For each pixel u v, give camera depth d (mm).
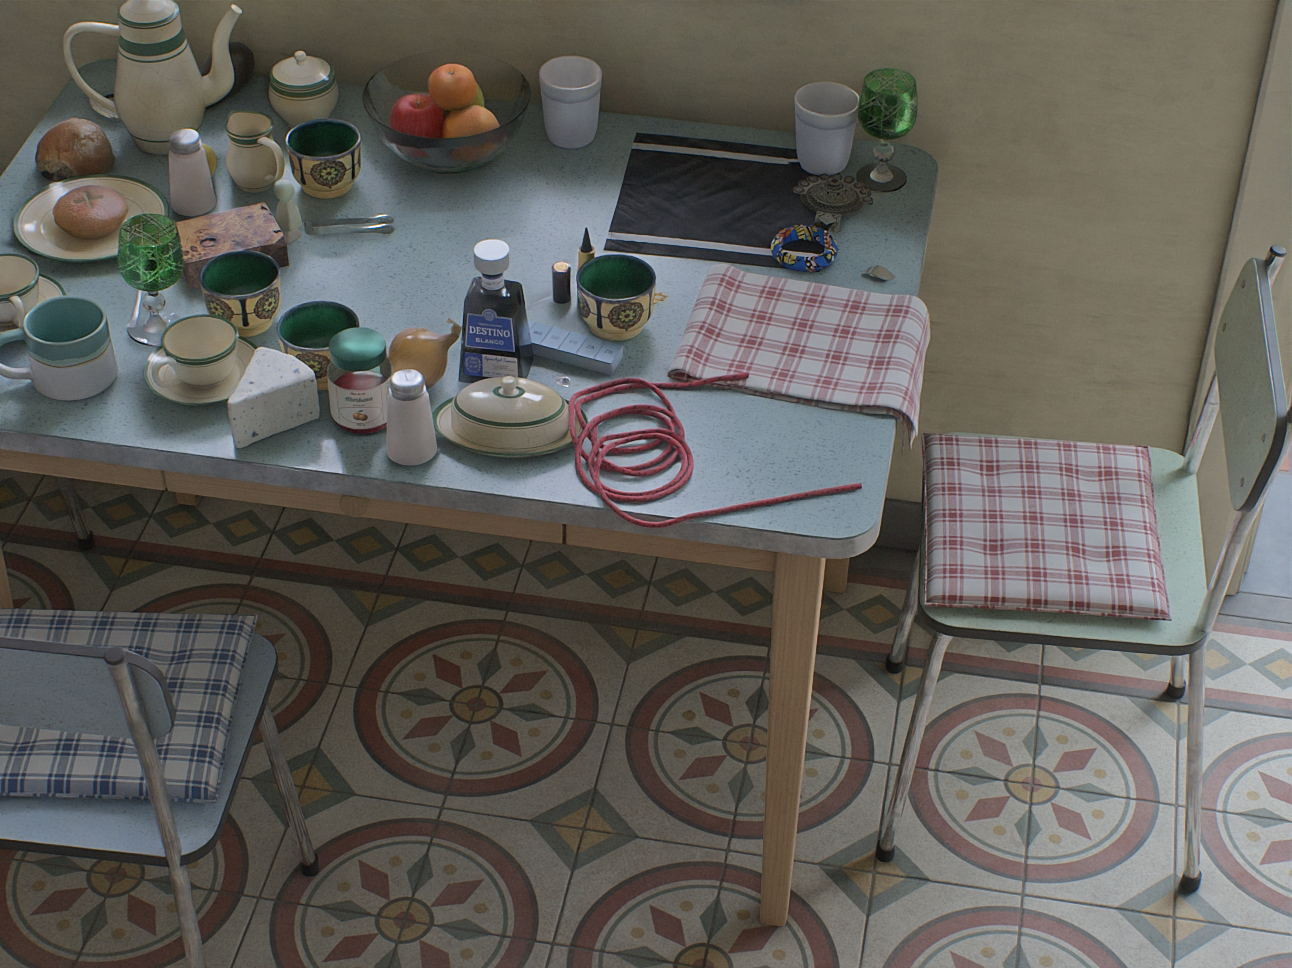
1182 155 3115
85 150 3032
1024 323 3339
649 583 3598
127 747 2684
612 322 2779
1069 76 3069
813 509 2589
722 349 2795
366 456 2650
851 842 3211
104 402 2718
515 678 3440
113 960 3048
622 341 2815
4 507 3713
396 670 3450
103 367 2717
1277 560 3649
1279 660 3484
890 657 3443
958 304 3339
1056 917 3117
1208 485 3447
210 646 2807
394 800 3262
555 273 2842
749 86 3168
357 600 3561
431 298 2876
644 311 2786
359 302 2869
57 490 3745
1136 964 3060
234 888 3140
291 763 3310
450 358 2787
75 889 3136
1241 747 3351
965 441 3112
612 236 2977
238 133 3034
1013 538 2964
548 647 3489
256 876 3156
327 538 3666
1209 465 3423
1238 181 3125
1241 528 2767
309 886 3144
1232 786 3295
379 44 3234
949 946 3079
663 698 3413
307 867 3144
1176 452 3440
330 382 2641
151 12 2993
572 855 3189
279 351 2794
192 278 2876
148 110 3048
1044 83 3083
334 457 2648
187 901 2643
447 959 3055
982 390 3431
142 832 2624
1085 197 3185
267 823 3226
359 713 3384
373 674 3443
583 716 3384
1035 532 2970
